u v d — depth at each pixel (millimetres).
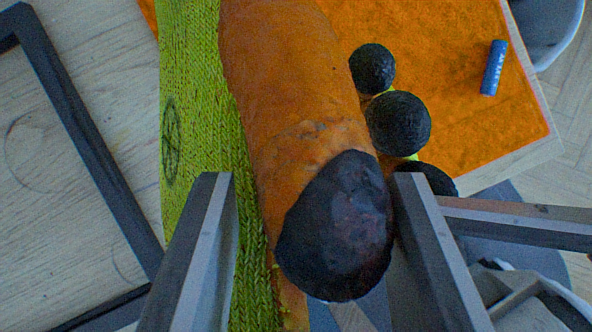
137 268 456
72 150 440
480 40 419
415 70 423
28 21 405
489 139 431
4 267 457
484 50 420
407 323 84
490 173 439
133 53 428
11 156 442
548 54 850
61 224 450
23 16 405
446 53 421
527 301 626
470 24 417
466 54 421
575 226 129
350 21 418
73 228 451
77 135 418
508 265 936
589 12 1146
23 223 451
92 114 436
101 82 432
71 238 452
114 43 427
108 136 438
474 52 420
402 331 88
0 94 434
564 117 1182
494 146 432
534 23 978
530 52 887
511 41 419
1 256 456
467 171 435
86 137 419
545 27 909
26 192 446
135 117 436
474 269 936
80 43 427
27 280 459
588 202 1212
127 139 439
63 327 457
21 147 441
